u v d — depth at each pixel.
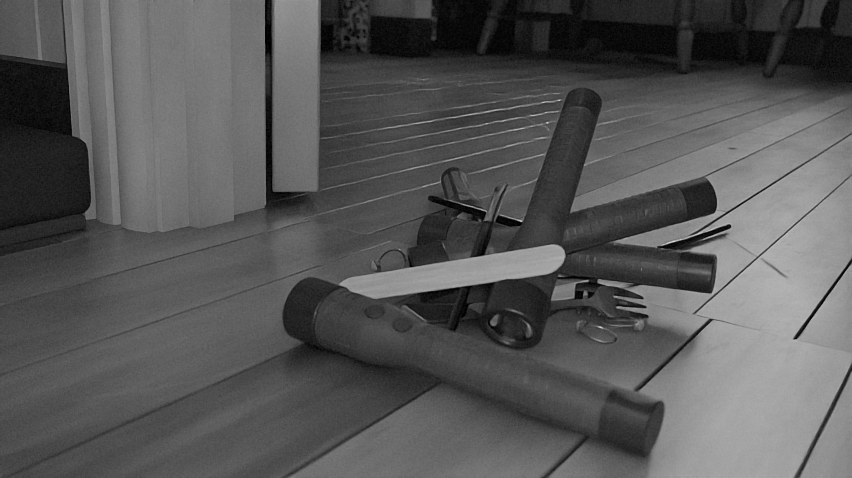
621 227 0.515
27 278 0.523
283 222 0.677
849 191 0.906
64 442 0.341
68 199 0.607
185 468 0.327
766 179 0.948
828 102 1.821
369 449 0.347
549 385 0.364
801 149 1.171
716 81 2.218
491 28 2.721
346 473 0.329
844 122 1.492
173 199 0.635
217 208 0.658
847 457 0.360
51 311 0.474
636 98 1.712
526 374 0.370
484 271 0.460
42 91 0.658
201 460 0.333
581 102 0.543
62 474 0.319
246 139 0.685
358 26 2.565
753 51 3.159
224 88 0.640
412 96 1.558
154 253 0.583
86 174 0.616
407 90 1.650
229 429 0.357
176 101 0.620
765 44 3.130
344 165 0.910
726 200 0.834
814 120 1.501
